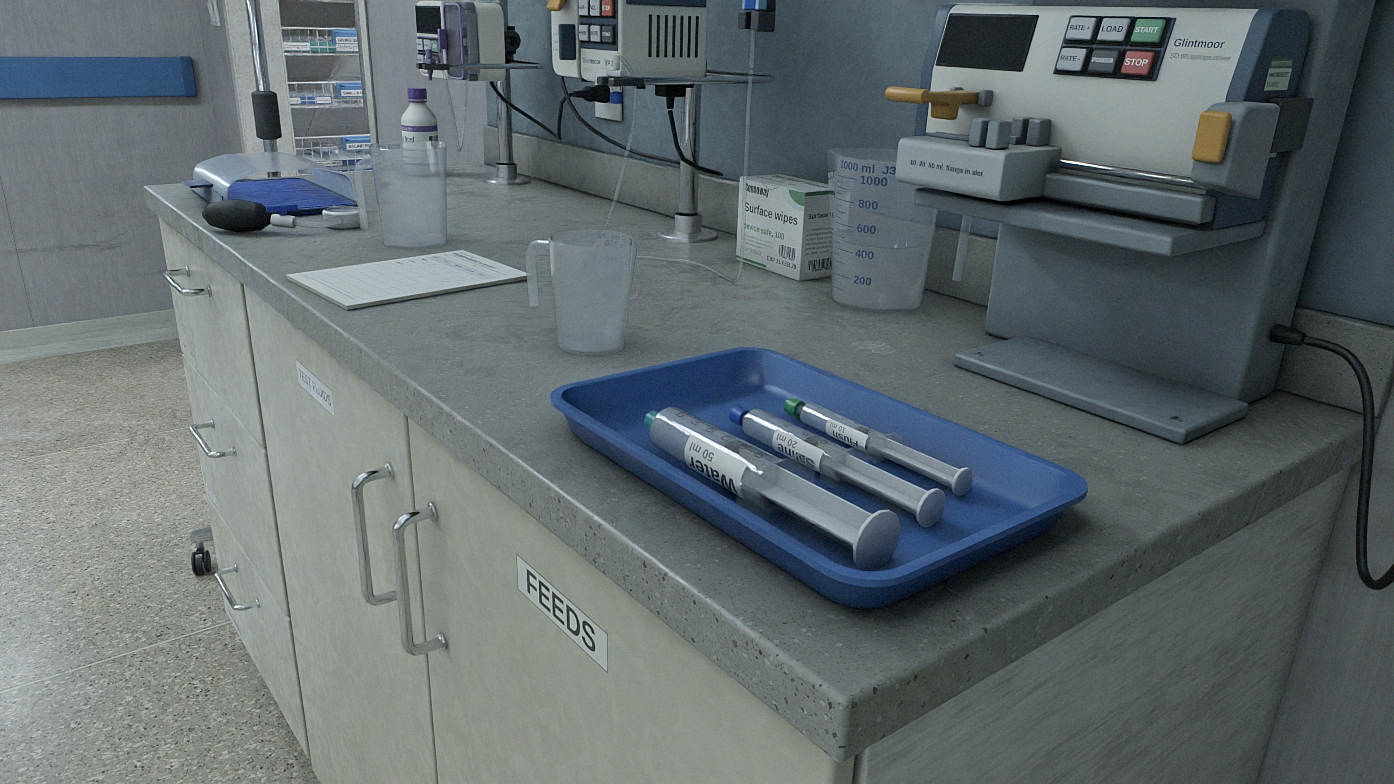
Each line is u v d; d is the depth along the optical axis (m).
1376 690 0.814
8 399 3.048
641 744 0.602
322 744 1.361
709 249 1.244
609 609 0.600
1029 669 0.542
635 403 0.714
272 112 1.852
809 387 0.733
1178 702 0.709
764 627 0.471
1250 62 0.633
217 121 3.516
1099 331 0.838
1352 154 0.747
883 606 0.486
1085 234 0.684
